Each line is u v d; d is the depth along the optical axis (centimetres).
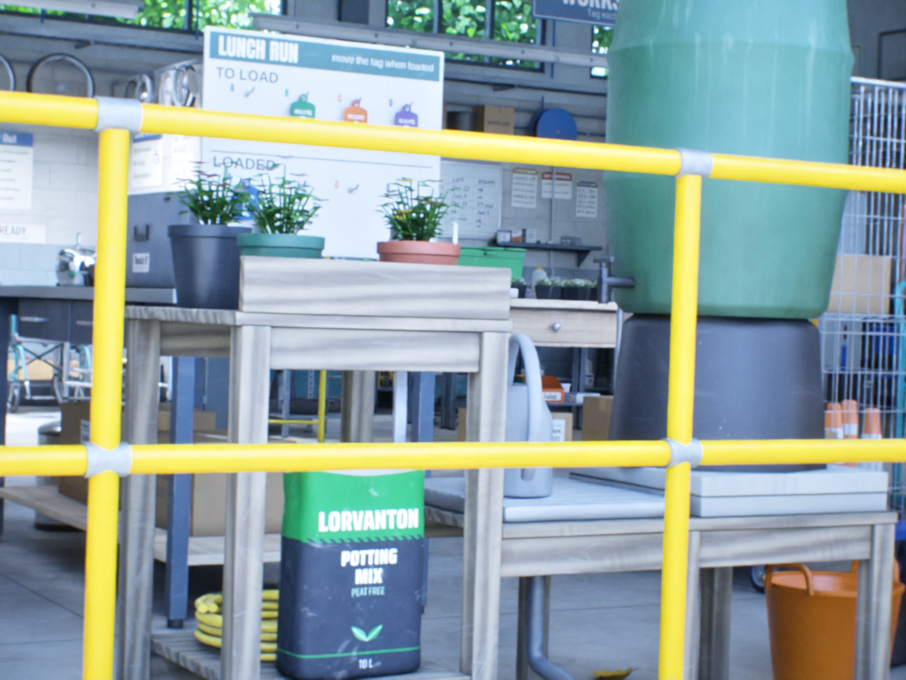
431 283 311.6
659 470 354.9
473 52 1343.3
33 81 1326.1
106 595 265.6
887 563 363.9
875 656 363.1
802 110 350.7
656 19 355.4
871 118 1697.7
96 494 265.1
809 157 352.0
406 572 316.1
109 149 264.2
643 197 356.6
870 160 1723.6
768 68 348.2
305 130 278.7
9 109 256.6
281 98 469.3
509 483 336.4
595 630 483.1
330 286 302.4
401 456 288.6
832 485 358.4
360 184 481.0
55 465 261.4
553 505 328.7
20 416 1236.4
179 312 317.0
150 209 500.2
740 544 347.2
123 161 265.1
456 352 315.8
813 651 401.2
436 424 1300.7
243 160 464.7
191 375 464.1
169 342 344.0
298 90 471.5
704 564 343.2
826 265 360.2
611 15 1212.9
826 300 363.8
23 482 808.9
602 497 343.7
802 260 354.2
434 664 327.6
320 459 281.7
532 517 326.5
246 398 295.7
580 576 580.4
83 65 1343.3
